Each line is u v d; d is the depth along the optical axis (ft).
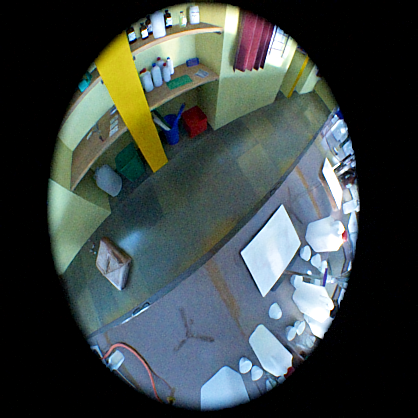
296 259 1.423
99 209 3.855
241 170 5.129
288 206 1.689
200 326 1.295
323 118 7.221
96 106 2.493
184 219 4.603
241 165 5.188
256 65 2.997
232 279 1.450
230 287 1.425
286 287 1.396
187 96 4.999
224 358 1.162
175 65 3.434
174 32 1.633
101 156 3.989
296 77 5.214
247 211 4.710
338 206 1.625
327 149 2.128
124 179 4.976
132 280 3.985
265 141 5.601
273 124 5.986
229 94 4.203
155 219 4.580
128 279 3.981
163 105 4.598
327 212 1.678
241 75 3.615
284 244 1.458
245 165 5.195
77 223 3.149
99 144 2.573
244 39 2.089
